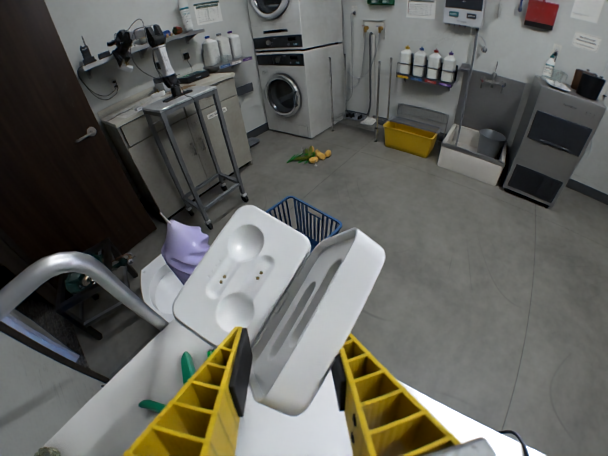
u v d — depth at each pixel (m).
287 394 0.074
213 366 0.076
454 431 0.252
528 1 1.296
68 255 0.203
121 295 0.283
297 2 1.806
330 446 0.262
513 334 1.110
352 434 0.062
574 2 1.081
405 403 0.060
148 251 1.798
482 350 1.088
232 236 0.133
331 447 0.261
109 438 0.258
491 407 0.883
